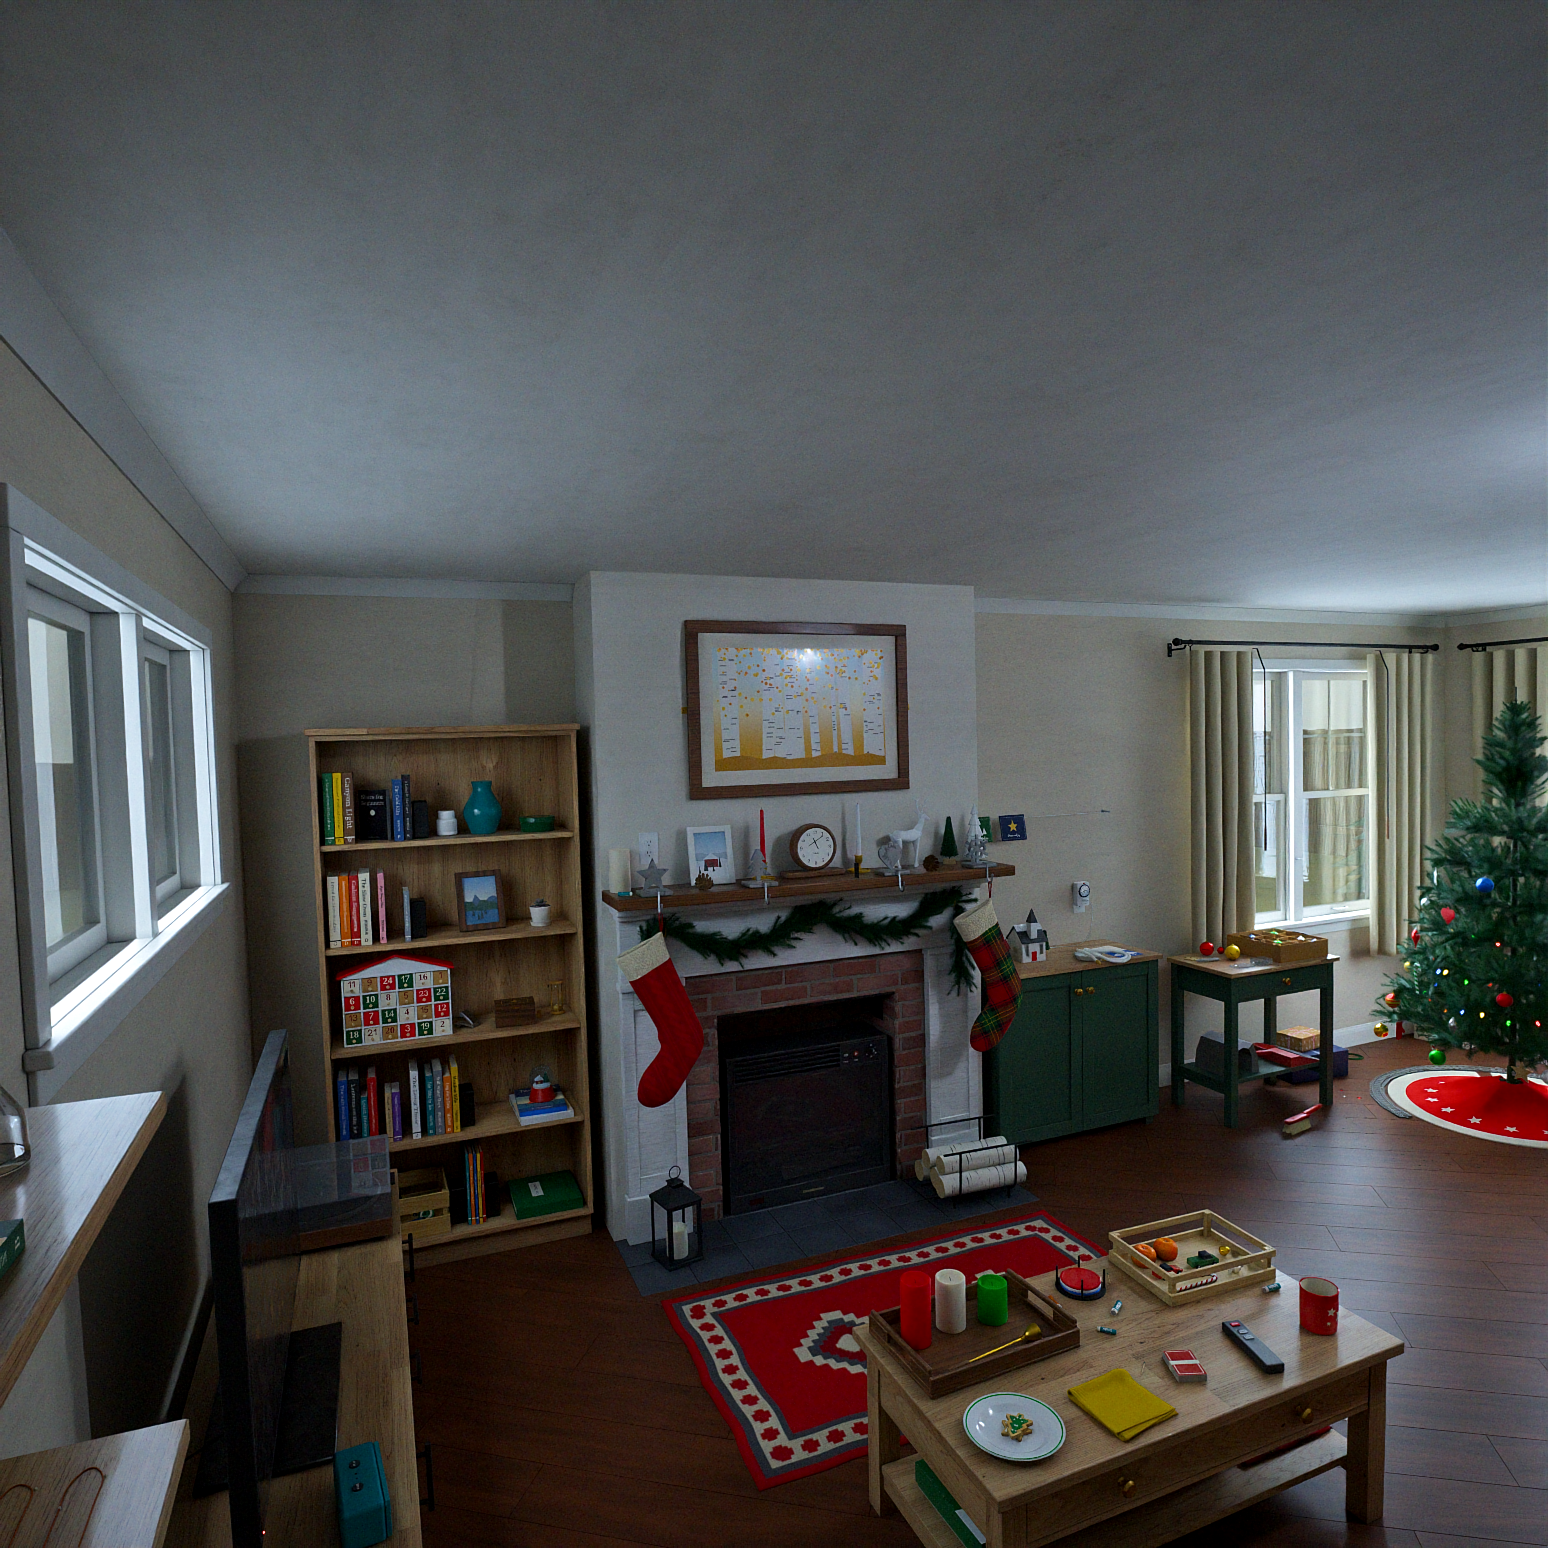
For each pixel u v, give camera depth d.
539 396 1.729
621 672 3.566
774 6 0.810
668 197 1.100
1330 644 5.248
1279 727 5.400
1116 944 4.728
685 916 3.637
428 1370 2.876
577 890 3.576
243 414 1.767
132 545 1.969
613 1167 3.607
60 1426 1.298
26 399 1.361
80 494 1.614
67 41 0.816
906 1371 2.154
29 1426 1.190
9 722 1.240
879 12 0.820
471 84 0.897
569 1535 2.253
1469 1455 2.402
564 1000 3.864
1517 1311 2.991
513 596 3.742
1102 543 3.241
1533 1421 2.509
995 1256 3.429
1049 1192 3.909
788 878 3.715
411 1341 3.020
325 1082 3.550
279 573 3.378
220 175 1.024
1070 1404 2.035
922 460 2.204
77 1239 0.712
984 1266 3.367
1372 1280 3.199
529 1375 2.846
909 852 4.039
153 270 1.223
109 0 0.772
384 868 3.599
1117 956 4.476
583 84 0.902
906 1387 2.107
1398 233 1.210
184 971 2.311
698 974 3.663
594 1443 2.558
